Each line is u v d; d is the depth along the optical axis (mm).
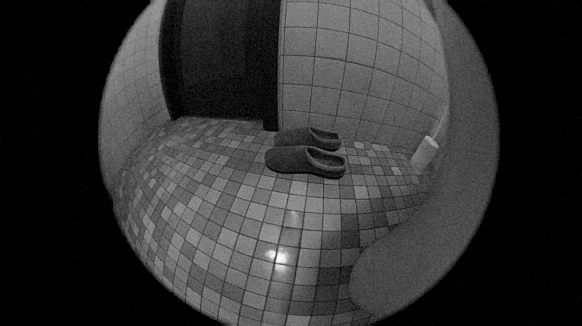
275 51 372
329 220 267
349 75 397
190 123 611
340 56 363
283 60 399
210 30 376
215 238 190
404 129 476
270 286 119
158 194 213
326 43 343
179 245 125
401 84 367
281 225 253
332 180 374
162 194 223
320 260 182
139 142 362
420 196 284
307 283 132
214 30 380
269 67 409
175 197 239
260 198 309
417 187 320
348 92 435
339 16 273
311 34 330
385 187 342
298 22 307
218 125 602
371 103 443
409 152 498
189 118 666
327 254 193
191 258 114
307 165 366
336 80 417
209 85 562
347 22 281
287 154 377
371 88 408
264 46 362
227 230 217
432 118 401
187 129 555
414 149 522
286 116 531
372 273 82
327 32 318
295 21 305
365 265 117
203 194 282
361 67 371
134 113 287
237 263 153
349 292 93
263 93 473
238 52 464
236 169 383
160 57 334
